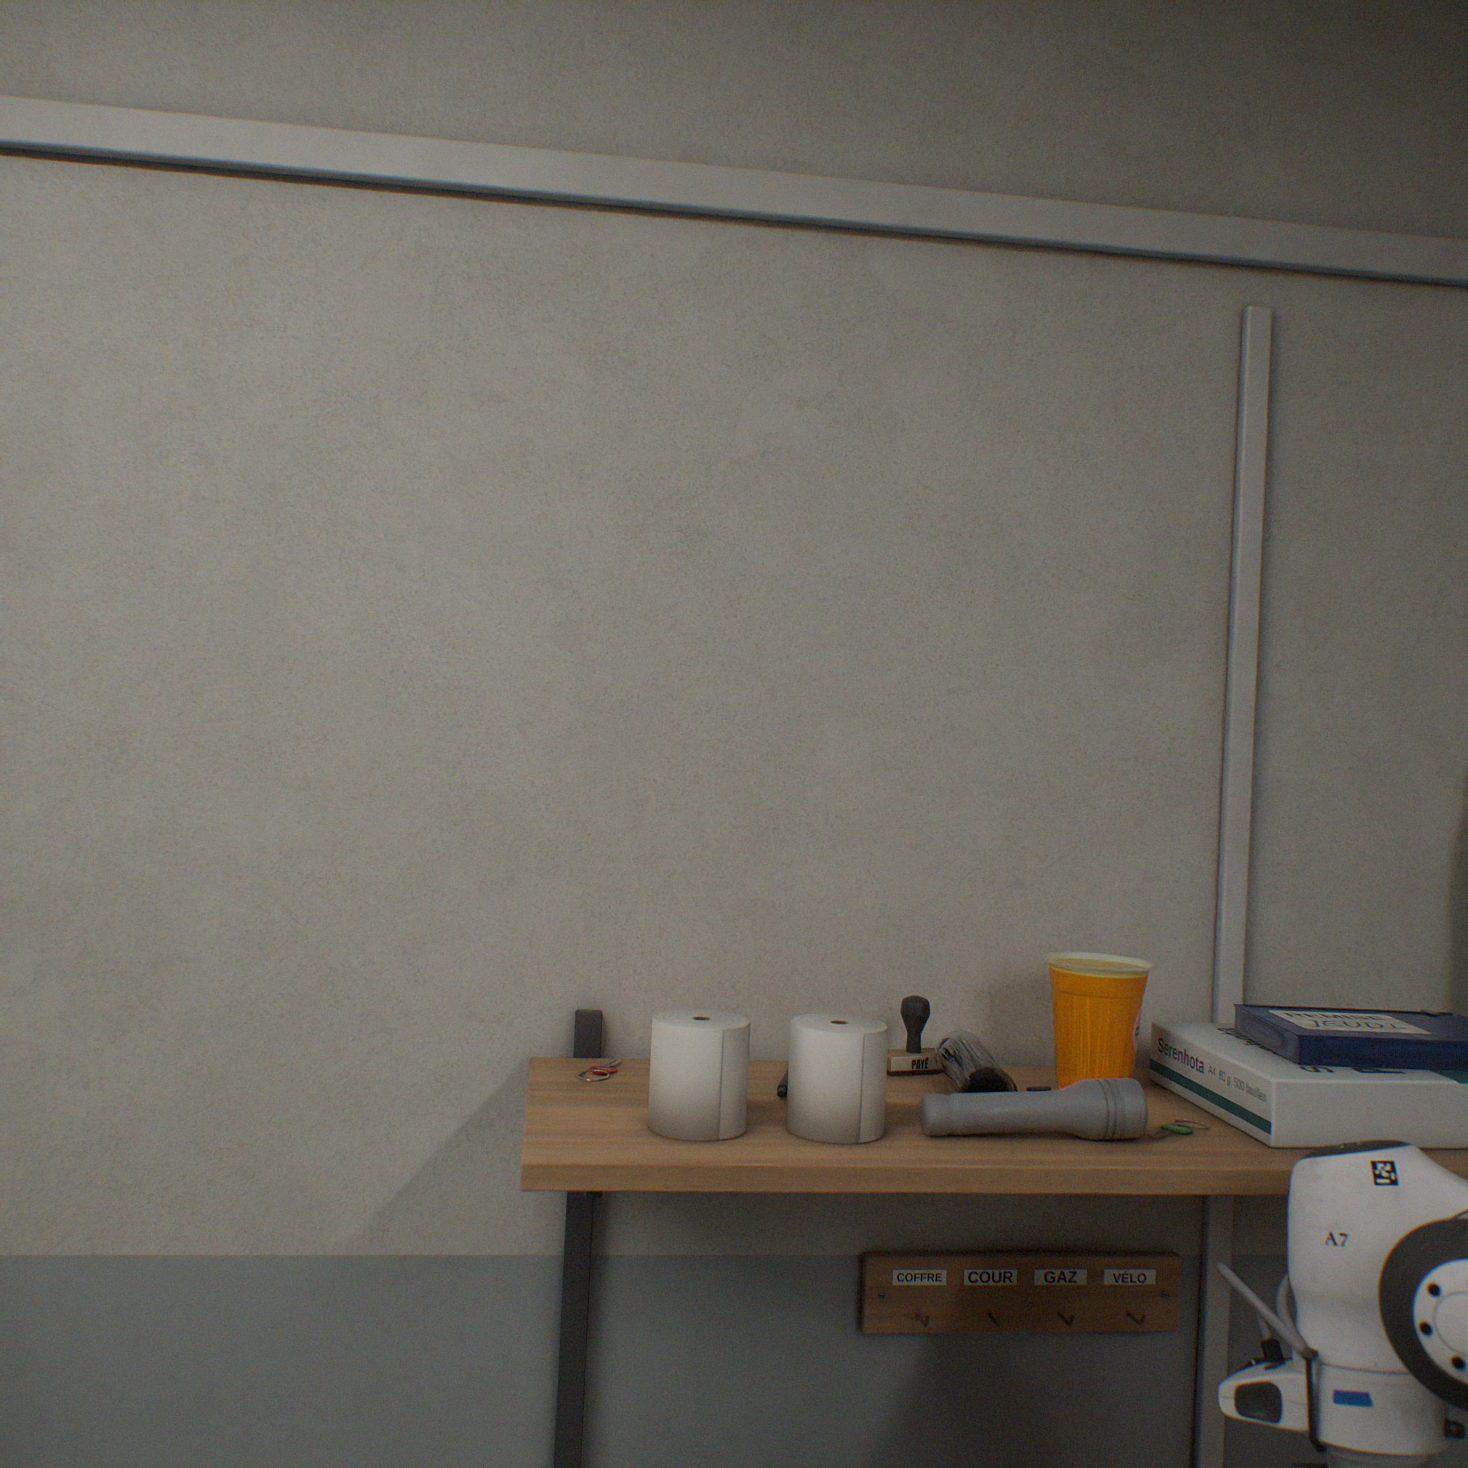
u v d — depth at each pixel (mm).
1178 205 1339
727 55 1285
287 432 1233
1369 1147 944
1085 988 1177
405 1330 1243
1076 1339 1321
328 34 1239
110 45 1216
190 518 1223
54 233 1209
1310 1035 1108
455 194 1253
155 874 1218
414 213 1248
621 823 1269
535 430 1261
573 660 1264
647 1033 1271
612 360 1270
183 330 1223
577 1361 1244
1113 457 1330
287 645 1233
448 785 1250
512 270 1259
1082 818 1324
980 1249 1310
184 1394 1219
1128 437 1332
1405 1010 1235
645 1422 1269
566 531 1264
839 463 1296
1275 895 1349
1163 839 1334
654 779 1273
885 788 1300
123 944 1214
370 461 1242
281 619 1232
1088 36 1329
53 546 1208
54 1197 1206
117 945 1213
